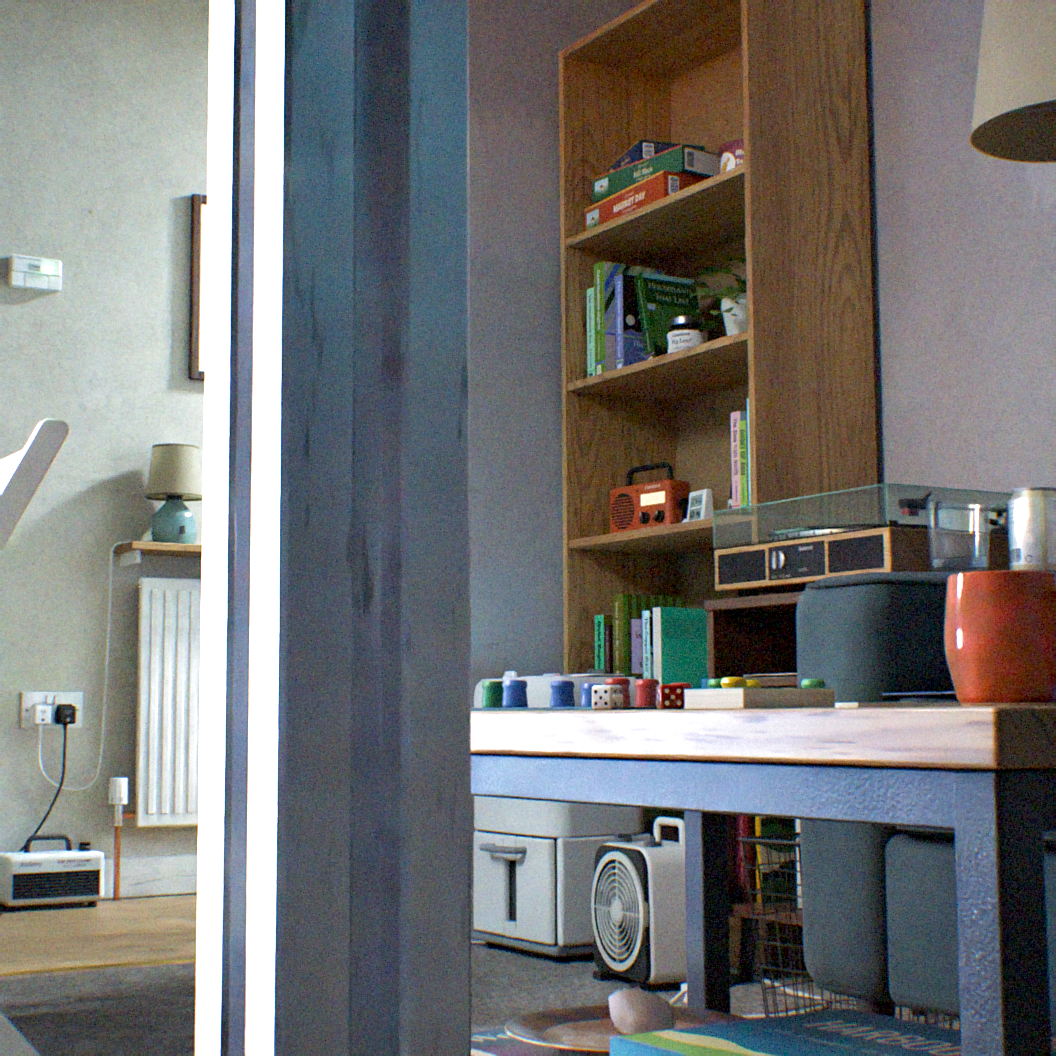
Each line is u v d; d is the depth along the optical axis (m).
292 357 0.389
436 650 0.400
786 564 2.788
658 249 3.660
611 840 3.163
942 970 1.874
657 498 3.451
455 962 0.395
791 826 2.898
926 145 3.170
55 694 4.238
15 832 4.167
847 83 3.262
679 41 3.591
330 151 0.398
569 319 3.623
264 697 0.387
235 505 0.410
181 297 4.510
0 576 4.206
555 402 3.629
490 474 3.531
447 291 0.411
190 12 4.599
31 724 4.202
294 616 0.383
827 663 2.030
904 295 3.198
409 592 0.398
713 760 1.006
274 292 0.394
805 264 3.166
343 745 0.386
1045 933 0.812
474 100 3.597
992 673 1.275
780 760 0.919
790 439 3.109
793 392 3.123
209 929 0.407
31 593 4.240
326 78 0.400
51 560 4.273
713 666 2.933
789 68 3.191
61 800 4.230
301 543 0.386
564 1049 1.325
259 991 0.381
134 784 4.326
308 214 0.394
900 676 1.996
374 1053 0.395
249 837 0.390
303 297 0.391
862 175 3.259
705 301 3.670
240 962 0.400
